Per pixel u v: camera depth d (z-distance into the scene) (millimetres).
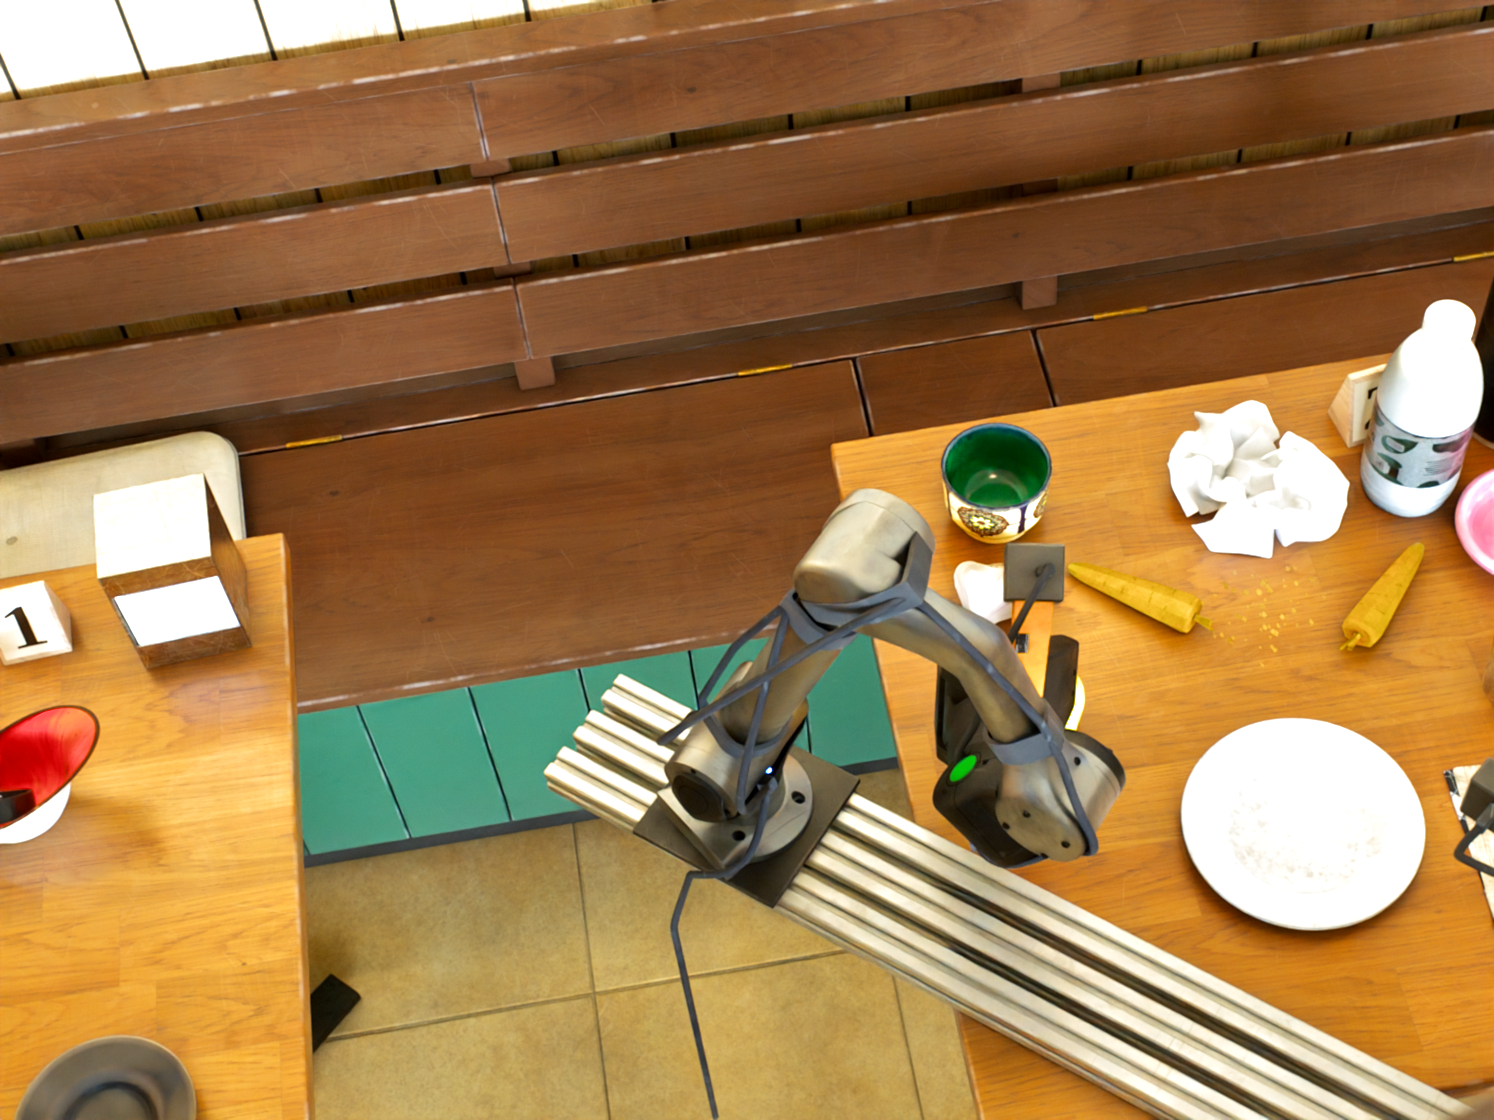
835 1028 2558
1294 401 2095
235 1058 1783
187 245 2310
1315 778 1863
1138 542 2015
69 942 1850
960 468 2034
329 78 2173
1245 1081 1692
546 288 2415
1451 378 1875
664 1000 2590
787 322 2583
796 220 2508
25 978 1834
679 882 2675
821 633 1506
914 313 2580
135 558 1895
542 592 2388
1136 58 2318
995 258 2475
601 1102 2524
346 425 2534
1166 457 2067
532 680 2411
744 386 2533
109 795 1928
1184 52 2322
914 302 2589
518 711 2456
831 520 1451
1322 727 1874
